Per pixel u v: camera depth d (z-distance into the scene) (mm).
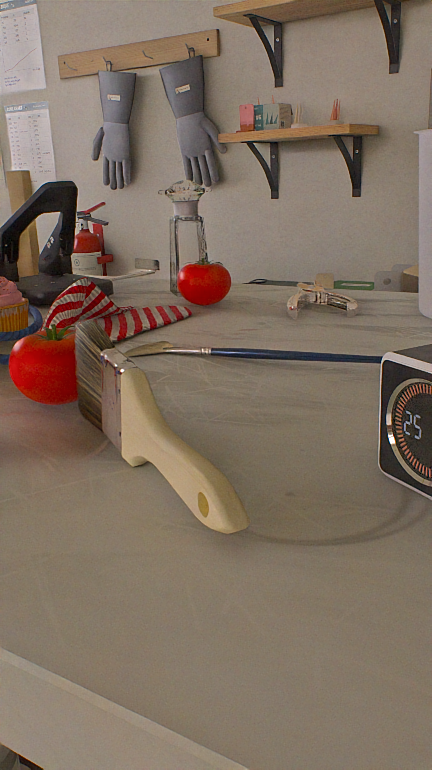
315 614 229
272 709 190
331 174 1938
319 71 1879
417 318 649
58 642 222
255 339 600
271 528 285
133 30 2149
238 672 205
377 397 437
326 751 176
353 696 194
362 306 716
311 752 176
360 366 505
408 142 1807
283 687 198
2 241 819
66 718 207
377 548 266
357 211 1928
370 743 178
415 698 192
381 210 1891
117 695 198
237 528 260
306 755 175
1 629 229
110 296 847
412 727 182
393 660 207
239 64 1995
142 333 643
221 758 176
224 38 1998
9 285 637
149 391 331
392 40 1723
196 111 2050
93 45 2242
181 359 547
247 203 2102
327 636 218
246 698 195
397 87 1785
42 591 249
